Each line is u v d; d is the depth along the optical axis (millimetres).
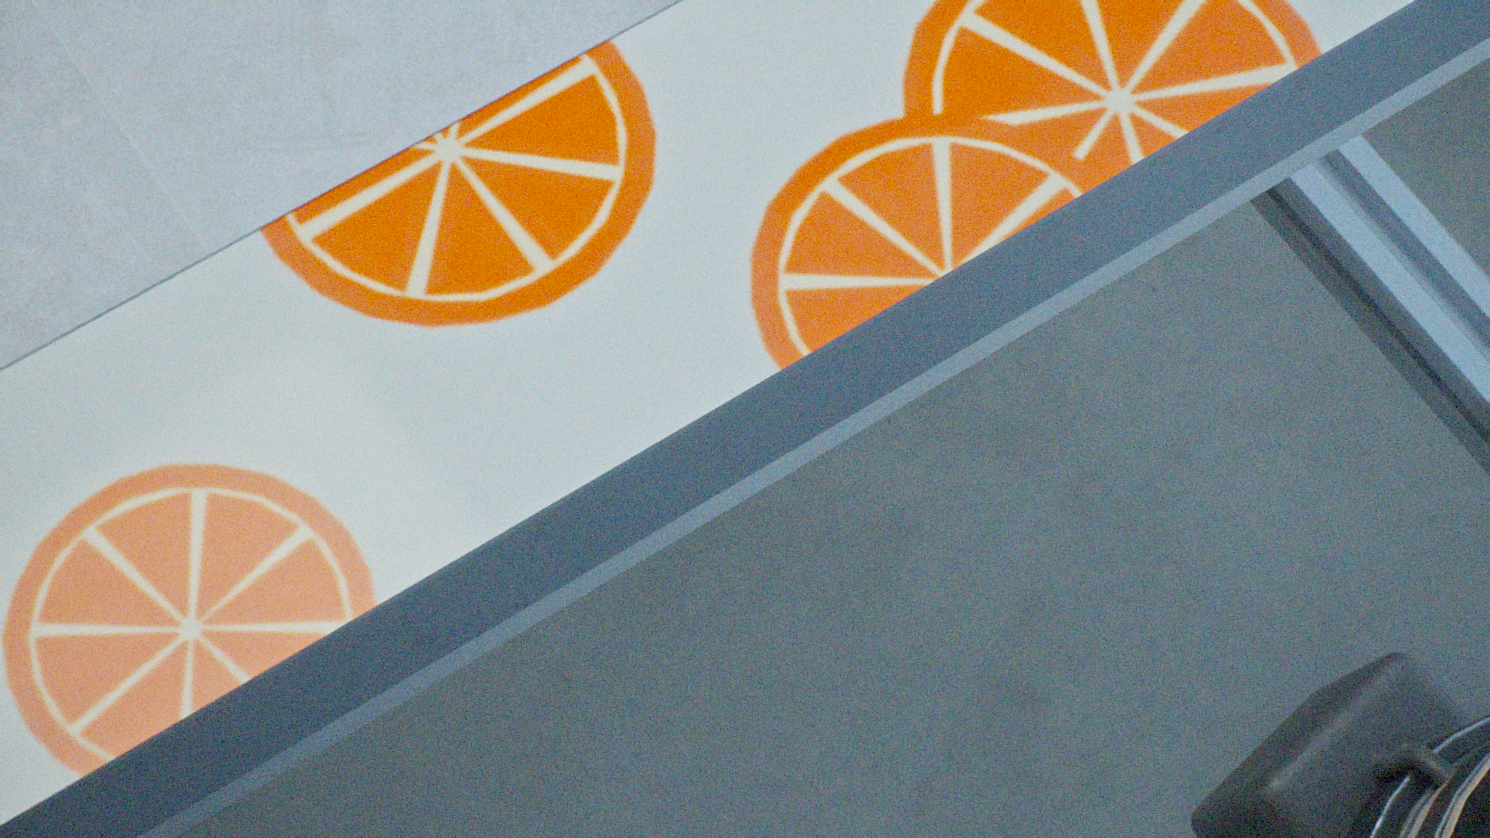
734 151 562
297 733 539
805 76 569
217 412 537
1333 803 520
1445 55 604
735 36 573
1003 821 1260
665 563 1308
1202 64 572
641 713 1278
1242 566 1311
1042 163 562
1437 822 493
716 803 1262
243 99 565
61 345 543
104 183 556
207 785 534
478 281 549
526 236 554
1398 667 528
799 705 1281
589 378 541
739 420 547
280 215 554
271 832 1254
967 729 1277
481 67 568
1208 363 1354
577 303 548
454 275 550
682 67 570
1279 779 520
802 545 1313
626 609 1299
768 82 569
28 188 556
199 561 525
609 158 561
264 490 531
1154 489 1327
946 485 1326
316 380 540
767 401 548
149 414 537
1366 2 578
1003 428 1338
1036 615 1300
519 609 552
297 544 527
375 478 532
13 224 552
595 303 548
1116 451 1334
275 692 524
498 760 1269
